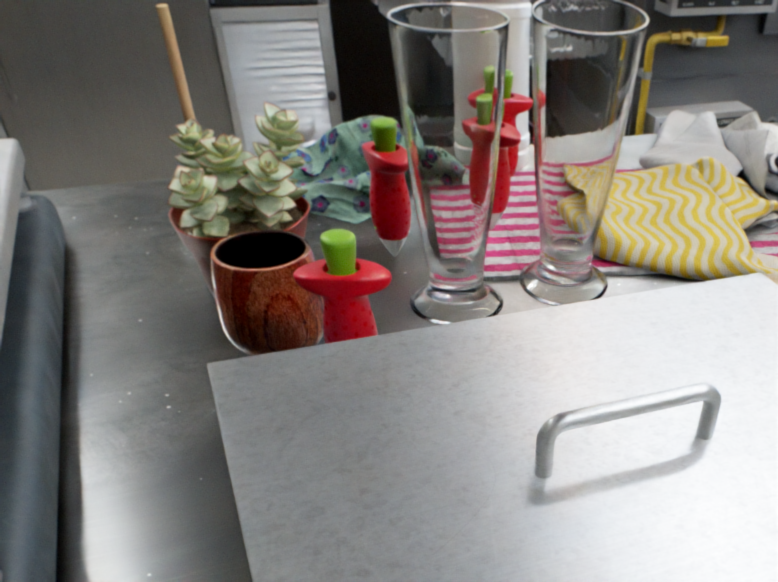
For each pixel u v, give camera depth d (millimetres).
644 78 1969
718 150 822
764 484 331
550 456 319
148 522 439
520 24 758
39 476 412
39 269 562
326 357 385
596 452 341
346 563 286
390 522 302
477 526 303
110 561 417
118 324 591
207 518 444
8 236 527
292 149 601
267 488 313
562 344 405
